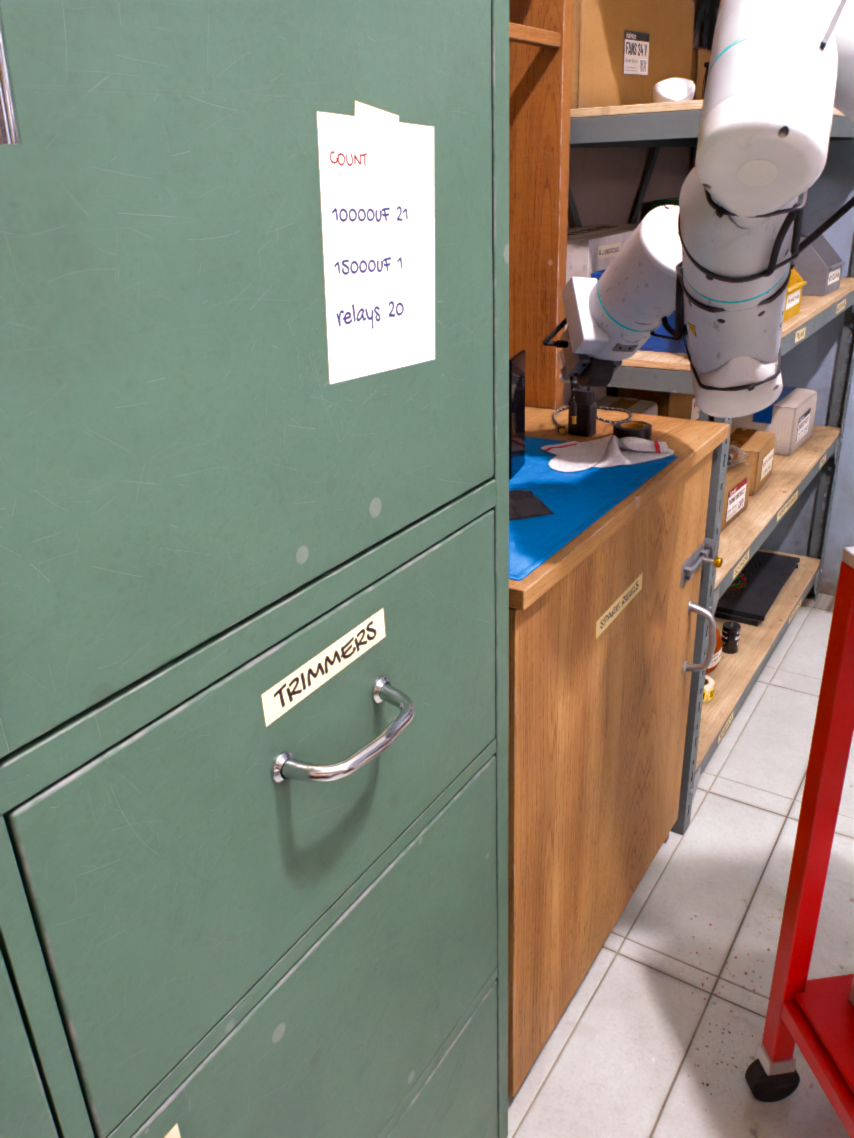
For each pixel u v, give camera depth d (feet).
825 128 2.242
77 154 1.317
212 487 1.675
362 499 2.082
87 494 1.447
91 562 1.479
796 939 3.742
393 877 2.566
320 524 1.969
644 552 4.023
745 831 5.859
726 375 3.328
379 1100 2.771
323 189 1.767
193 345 1.571
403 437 2.174
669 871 5.555
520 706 3.184
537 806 3.518
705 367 3.383
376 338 2.005
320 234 1.788
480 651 2.753
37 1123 1.618
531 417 4.920
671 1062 4.380
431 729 2.585
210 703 1.785
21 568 1.373
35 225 1.284
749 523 6.153
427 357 2.191
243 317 1.657
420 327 2.141
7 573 1.355
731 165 2.326
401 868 2.597
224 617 1.771
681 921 5.187
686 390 4.794
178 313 1.530
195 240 1.530
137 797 1.669
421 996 2.880
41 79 1.250
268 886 2.068
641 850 5.014
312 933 2.271
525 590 2.931
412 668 2.426
